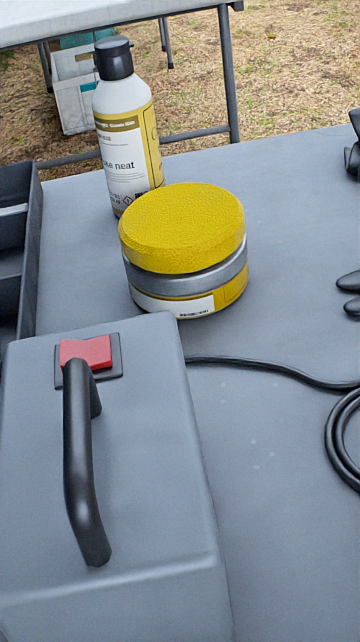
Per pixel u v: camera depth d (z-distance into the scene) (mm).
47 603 255
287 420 427
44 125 2796
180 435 301
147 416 313
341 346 470
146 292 512
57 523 274
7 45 1307
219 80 2850
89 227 640
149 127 587
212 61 3088
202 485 280
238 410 440
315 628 322
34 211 621
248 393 450
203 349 489
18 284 532
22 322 484
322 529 364
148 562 255
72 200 686
